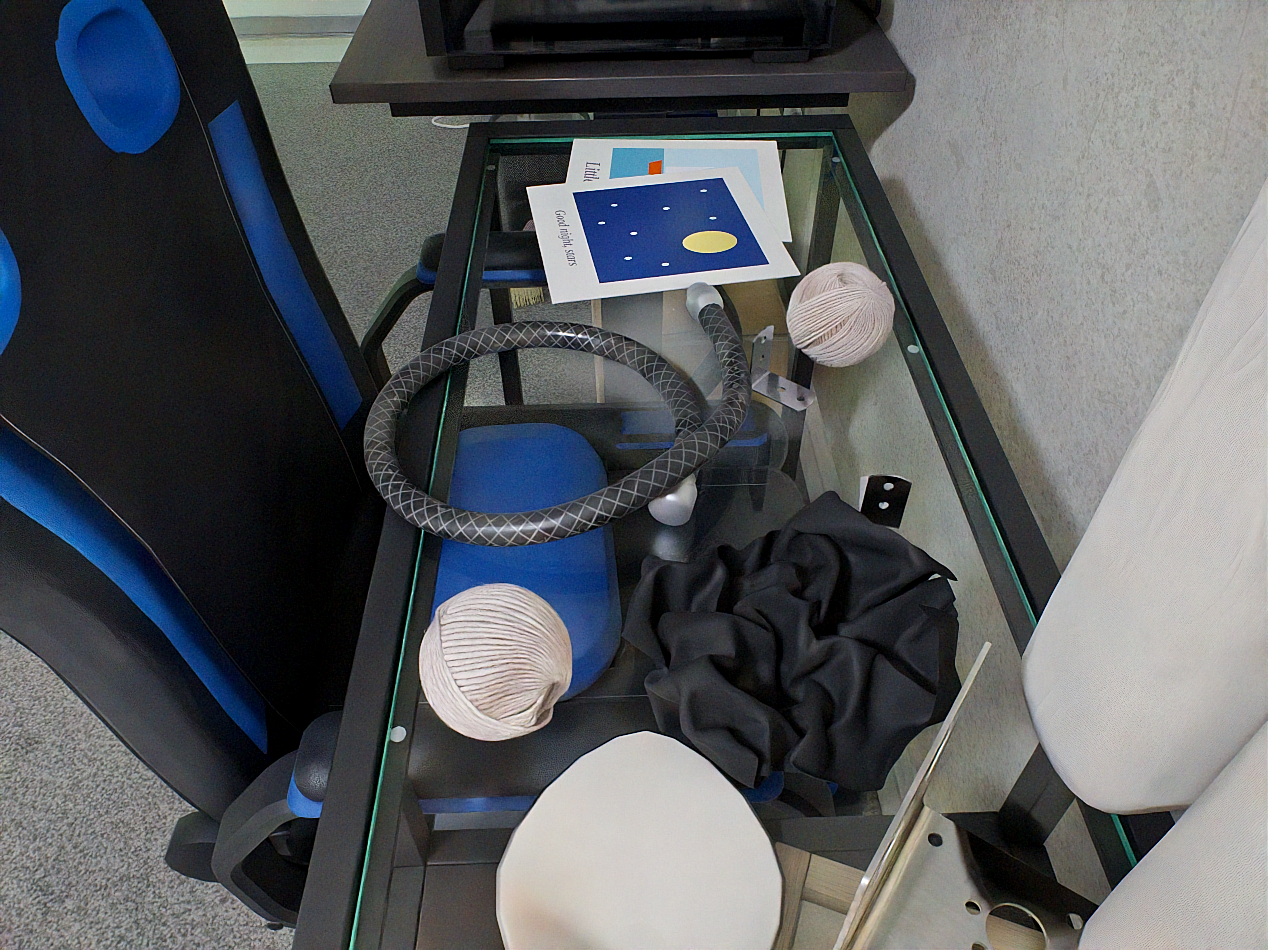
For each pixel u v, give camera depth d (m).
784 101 1.016
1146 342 0.585
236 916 1.085
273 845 0.688
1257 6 0.477
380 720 0.427
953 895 0.368
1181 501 0.261
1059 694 0.335
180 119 0.692
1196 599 0.262
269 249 0.790
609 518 0.479
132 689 0.537
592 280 0.682
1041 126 0.718
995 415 0.820
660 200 0.765
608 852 0.373
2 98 0.531
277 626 0.764
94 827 1.163
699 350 0.624
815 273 0.588
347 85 0.959
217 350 0.727
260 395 0.785
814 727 0.397
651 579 0.437
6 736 1.254
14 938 1.070
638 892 0.366
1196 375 0.253
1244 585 0.247
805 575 0.472
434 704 0.392
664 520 0.507
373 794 0.407
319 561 0.867
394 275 2.052
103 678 0.525
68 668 0.519
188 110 0.700
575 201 0.765
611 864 0.371
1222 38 0.504
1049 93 0.703
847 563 0.470
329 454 0.895
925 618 0.452
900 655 0.449
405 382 0.576
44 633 0.487
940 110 0.935
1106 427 0.635
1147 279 0.582
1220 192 0.510
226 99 0.737
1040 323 0.729
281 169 0.804
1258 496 0.234
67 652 0.504
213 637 0.643
